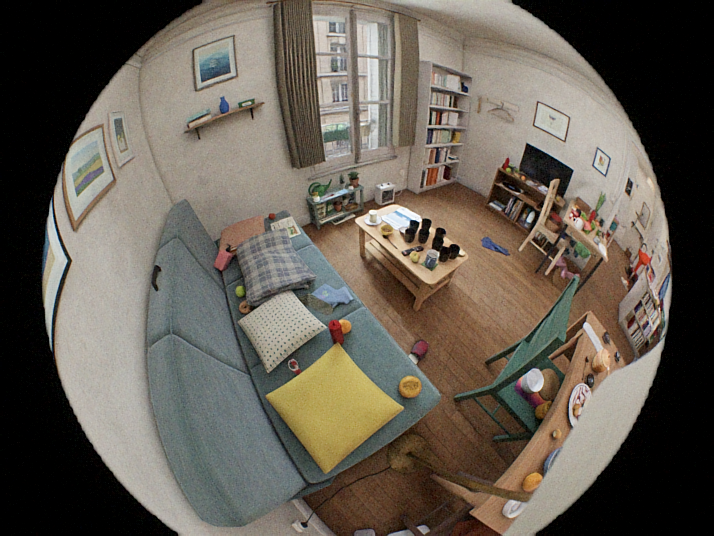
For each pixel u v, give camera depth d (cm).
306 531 43.0
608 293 146.2
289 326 92.4
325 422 63.6
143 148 74.2
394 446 94.3
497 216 247.4
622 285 149.3
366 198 262.3
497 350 130.0
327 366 79.2
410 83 158.5
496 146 221.9
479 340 137.2
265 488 35.9
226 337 90.1
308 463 60.6
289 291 110.6
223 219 172.6
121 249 49.0
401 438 97.4
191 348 54.8
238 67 87.6
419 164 247.2
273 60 98.2
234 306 111.9
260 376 85.7
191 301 71.9
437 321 150.6
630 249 183.8
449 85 183.6
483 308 155.2
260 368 88.4
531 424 58.5
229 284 125.0
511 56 102.2
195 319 68.3
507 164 199.3
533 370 70.8
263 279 109.4
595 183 114.4
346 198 246.2
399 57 131.1
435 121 212.8
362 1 66.0
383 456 91.7
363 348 95.4
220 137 123.2
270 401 72.6
